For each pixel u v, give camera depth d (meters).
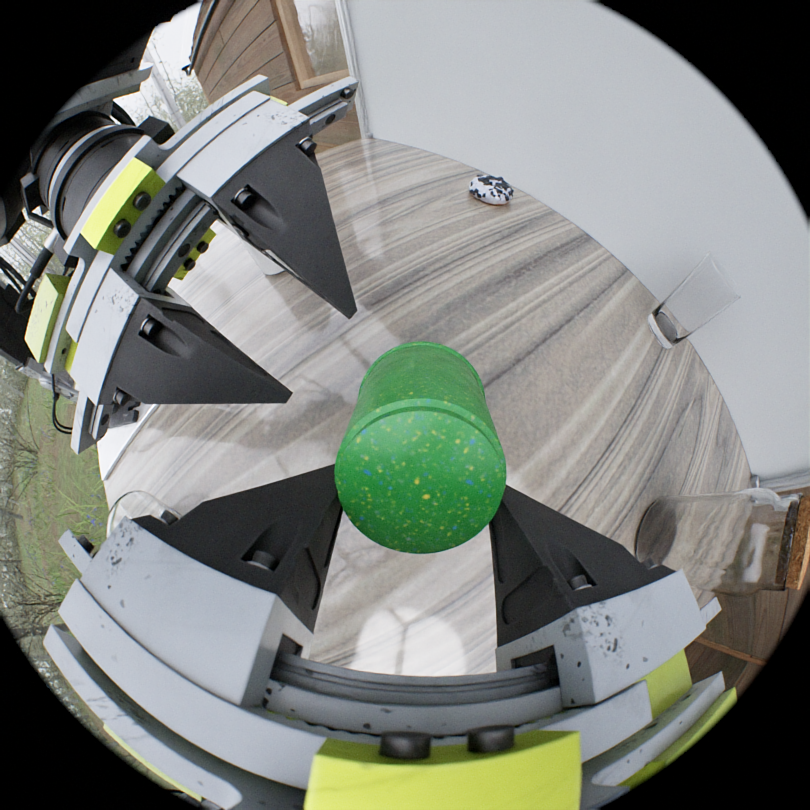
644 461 0.196
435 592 0.186
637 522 0.179
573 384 0.230
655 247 0.205
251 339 0.277
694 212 0.108
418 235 0.307
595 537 0.053
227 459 0.235
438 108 0.288
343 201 0.354
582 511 0.193
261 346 0.272
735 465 0.161
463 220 0.314
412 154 0.414
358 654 0.168
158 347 0.056
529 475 0.209
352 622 0.180
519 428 0.222
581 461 0.207
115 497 0.229
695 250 0.143
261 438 0.239
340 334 0.266
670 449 0.194
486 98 0.210
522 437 0.220
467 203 0.329
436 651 0.165
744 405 0.151
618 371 0.229
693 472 0.179
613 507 0.189
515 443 0.219
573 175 0.237
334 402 0.244
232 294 0.307
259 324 0.282
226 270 0.329
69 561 0.868
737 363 0.148
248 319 0.287
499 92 0.184
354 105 0.455
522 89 0.155
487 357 0.245
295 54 0.278
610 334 0.243
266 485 0.066
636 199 0.179
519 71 0.124
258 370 0.087
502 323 0.255
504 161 0.314
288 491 0.066
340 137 0.649
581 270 0.275
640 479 0.192
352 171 0.399
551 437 0.217
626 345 0.237
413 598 0.185
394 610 0.183
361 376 0.249
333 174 0.402
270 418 0.244
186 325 0.061
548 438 0.217
